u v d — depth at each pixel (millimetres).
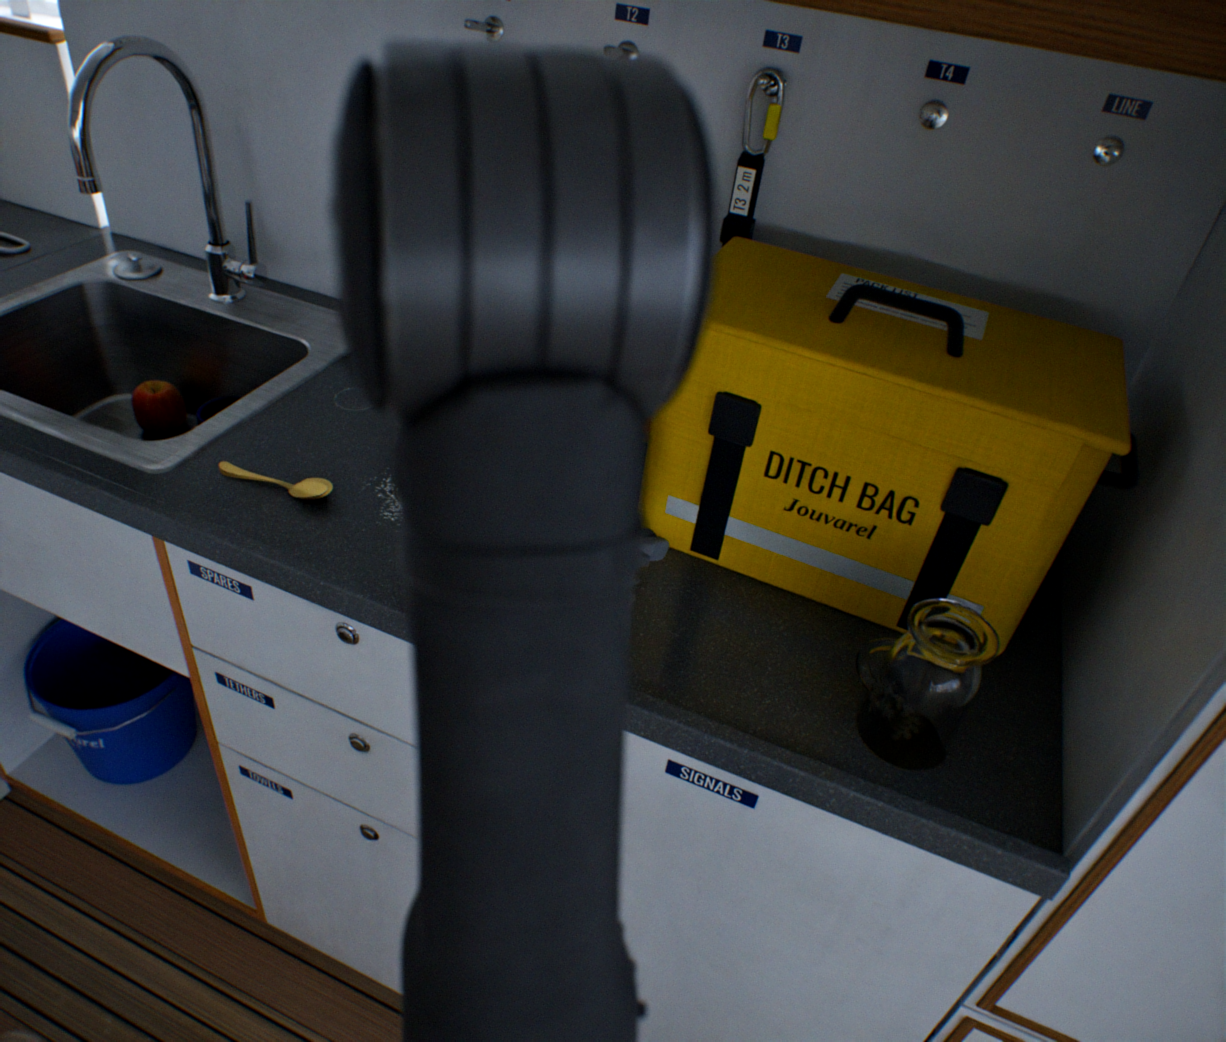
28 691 1474
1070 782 730
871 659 842
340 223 213
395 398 229
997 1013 795
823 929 834
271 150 1237
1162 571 689
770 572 901
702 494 883
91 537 981
